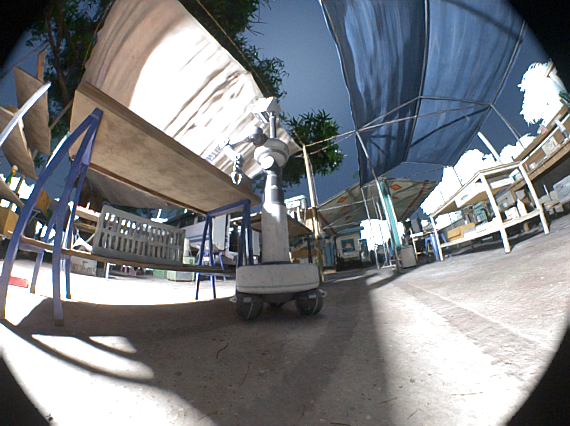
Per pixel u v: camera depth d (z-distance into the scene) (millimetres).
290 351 338
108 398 69
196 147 2251
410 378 137
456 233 1474
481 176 778
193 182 925
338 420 102
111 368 133
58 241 217
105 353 166
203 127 2036
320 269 2490
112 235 435
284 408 139
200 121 1945
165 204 3942
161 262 603
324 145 4580
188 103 1644
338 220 9154
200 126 2010
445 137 2612
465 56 904
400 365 181
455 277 641
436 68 1443
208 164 855
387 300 678
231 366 260
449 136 2510
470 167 11459
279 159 1054
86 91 261
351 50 1362
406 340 262
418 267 1819
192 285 2149
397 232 2645
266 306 932
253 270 660
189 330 447
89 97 278
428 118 2474
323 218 7958
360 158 3502
